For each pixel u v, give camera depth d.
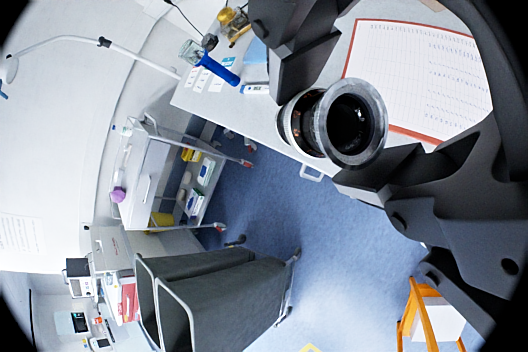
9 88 0.347
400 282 0.732
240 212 1.503
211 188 1.311
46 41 0.308
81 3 0.473
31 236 0.678
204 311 0.487
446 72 0.150
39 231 0.739
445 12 0.135
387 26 0.206
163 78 1.159
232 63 0.432
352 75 0.243
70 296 2.365
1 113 0.347
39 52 0.429
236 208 1.536
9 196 0.501
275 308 0.883
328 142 0.051
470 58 0.120
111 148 1.084
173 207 1.702
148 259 0.751
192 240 1.523
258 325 0.743
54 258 0.869
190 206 1.350
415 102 0.183
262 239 1.337
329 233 1.055
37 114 0.577
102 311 2.379
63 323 1.514
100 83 0.845
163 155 0.925
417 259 0.706
